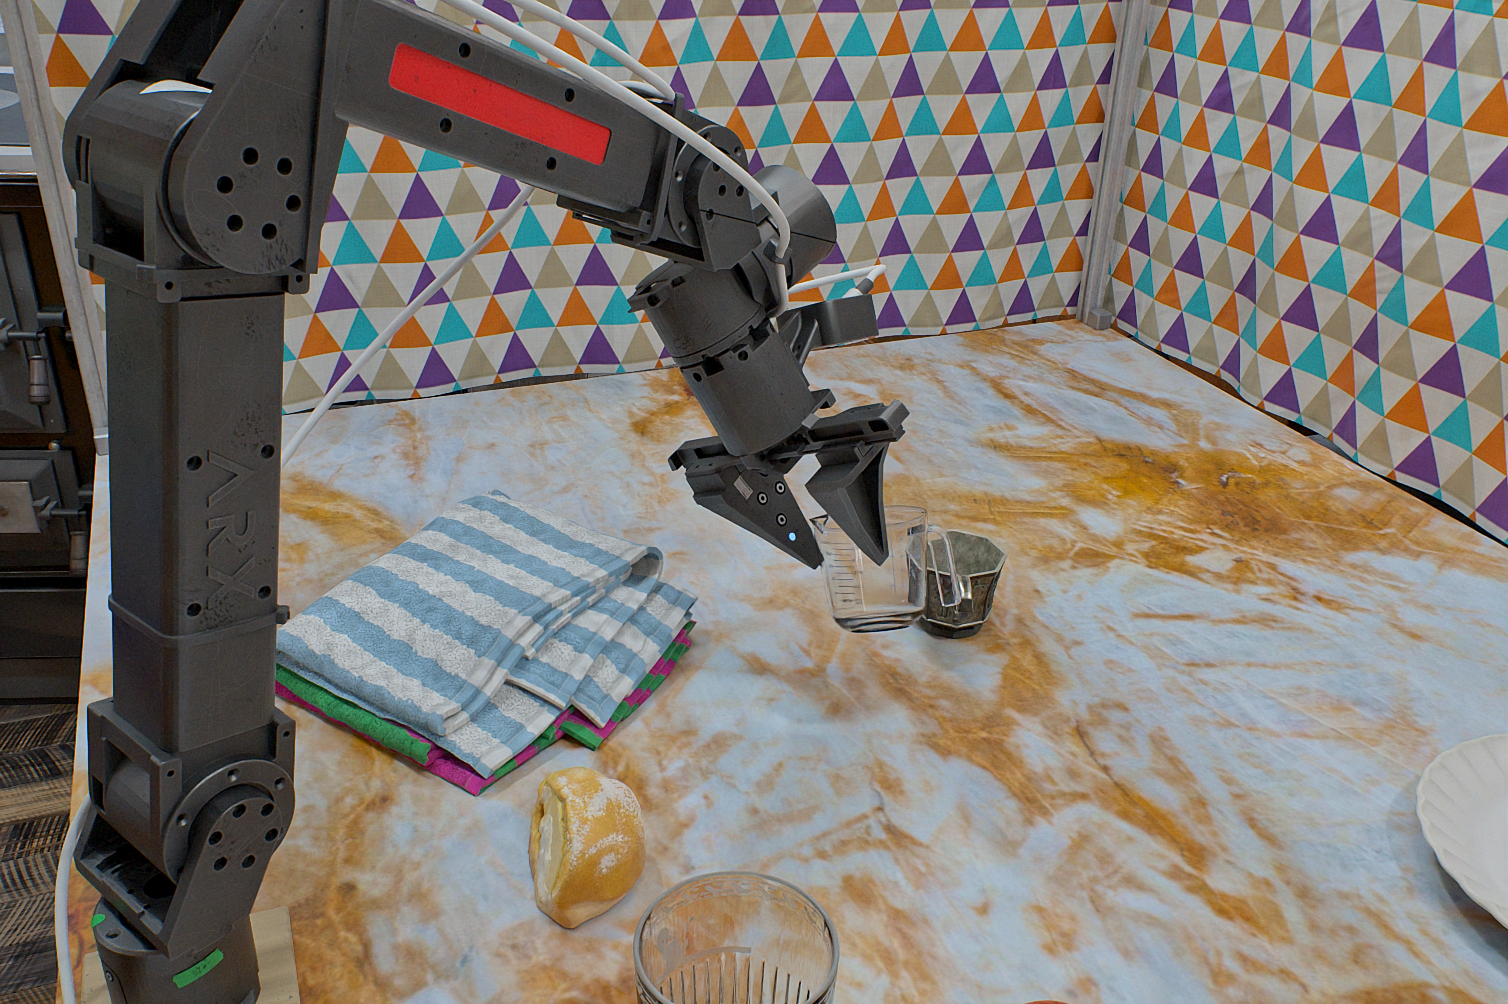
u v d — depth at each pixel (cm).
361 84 50.7
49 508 194.0
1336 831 74.8
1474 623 94.4
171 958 55.4
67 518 198.6
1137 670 88.3
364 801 75.2
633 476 112.0
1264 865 72.3
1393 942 67.6
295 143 47.6
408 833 73.0
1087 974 65.2
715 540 102.6
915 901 69.3
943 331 143.8
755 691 85.3
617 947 66.1
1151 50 135.5
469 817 74.2
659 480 111.5
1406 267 109.6
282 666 83.1
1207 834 74.3
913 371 134.2
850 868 71.3
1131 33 133.6
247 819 56.0
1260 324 126.1
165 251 46.8
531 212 123.6
